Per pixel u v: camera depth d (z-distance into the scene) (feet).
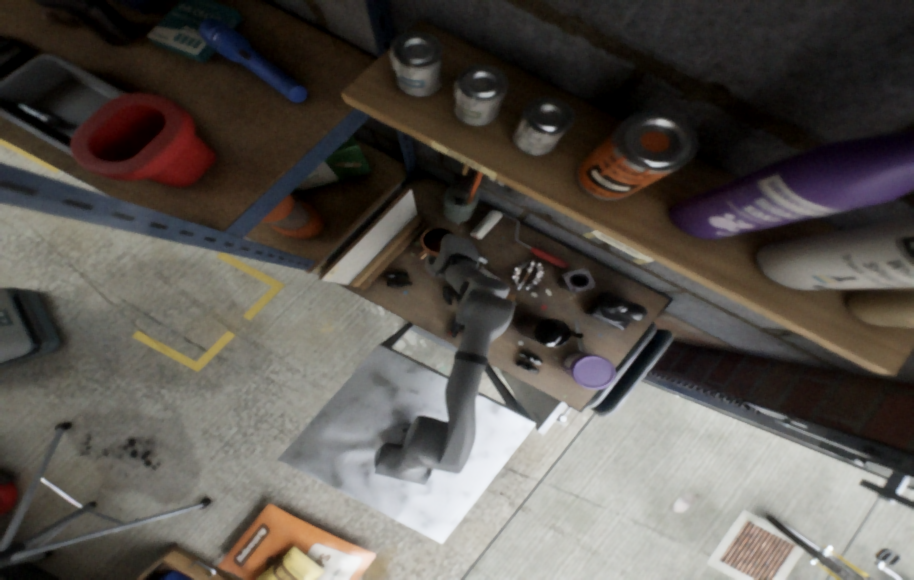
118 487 4.964
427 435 1.176
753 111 0.937
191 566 4.676
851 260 0.879
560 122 1.005
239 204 1.420
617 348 2.593
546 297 2.620
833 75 0.768
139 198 1.405
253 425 5.153
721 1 0.741
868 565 5.283
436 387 2.466
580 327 2.601
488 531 5.106
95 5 1.319
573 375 2.297
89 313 5.256
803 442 2.334
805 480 5.407
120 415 5.089
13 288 4.918
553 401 3.009
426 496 2.369
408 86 1.121
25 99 1.411
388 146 2.588
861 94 0.776
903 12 0.624
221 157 1.442
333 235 2.609
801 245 0.995
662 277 2.373
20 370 5.109
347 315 5.424
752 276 1.135
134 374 5.172
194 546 4.909
